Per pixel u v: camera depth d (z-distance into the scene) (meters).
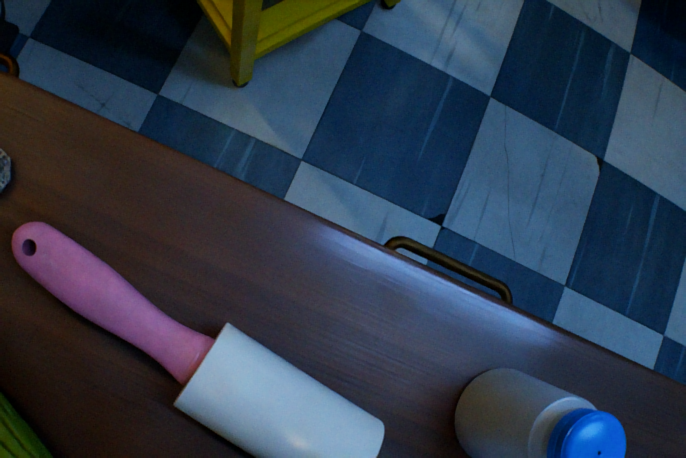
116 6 1.090
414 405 0.349
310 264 0.347
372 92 1.167
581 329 1.194
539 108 1.236
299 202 1.113
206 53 1.113
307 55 1.151
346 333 0.346
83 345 0.317
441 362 0.355
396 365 0.349
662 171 1.284
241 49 0.928
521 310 0.370
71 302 0.288
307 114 1.136
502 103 1.223
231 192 0.343
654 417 0.380
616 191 1.251
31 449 0.277
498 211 1.188
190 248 0.335
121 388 0.318
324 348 0.343
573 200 1.225
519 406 0.296
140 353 0.323
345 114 1.151
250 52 0.965
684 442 0.383
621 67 1.297
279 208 0.347
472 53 1.221
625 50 1.306
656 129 1.296
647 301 1.235
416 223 1.152
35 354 0.311
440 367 0.354
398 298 0.354
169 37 1.103
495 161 1.200
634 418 0.376
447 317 0.359
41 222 0.294
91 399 0.314
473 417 0.329
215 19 0.986
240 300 0.337
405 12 1.203
